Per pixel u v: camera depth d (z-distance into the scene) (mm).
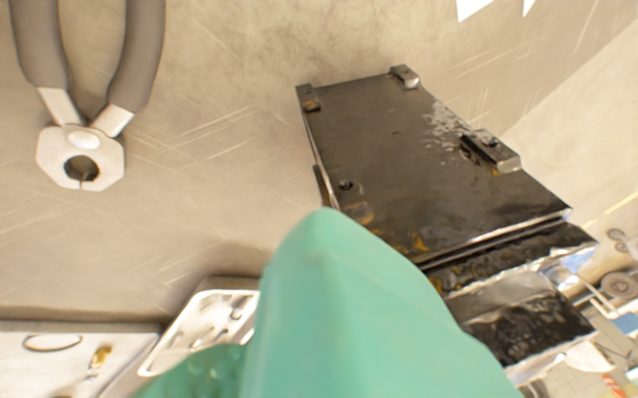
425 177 161
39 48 191
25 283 317
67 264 319
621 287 4571
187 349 491
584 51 368
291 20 236
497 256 127
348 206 140
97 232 305
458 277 121
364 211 142
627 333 2977
